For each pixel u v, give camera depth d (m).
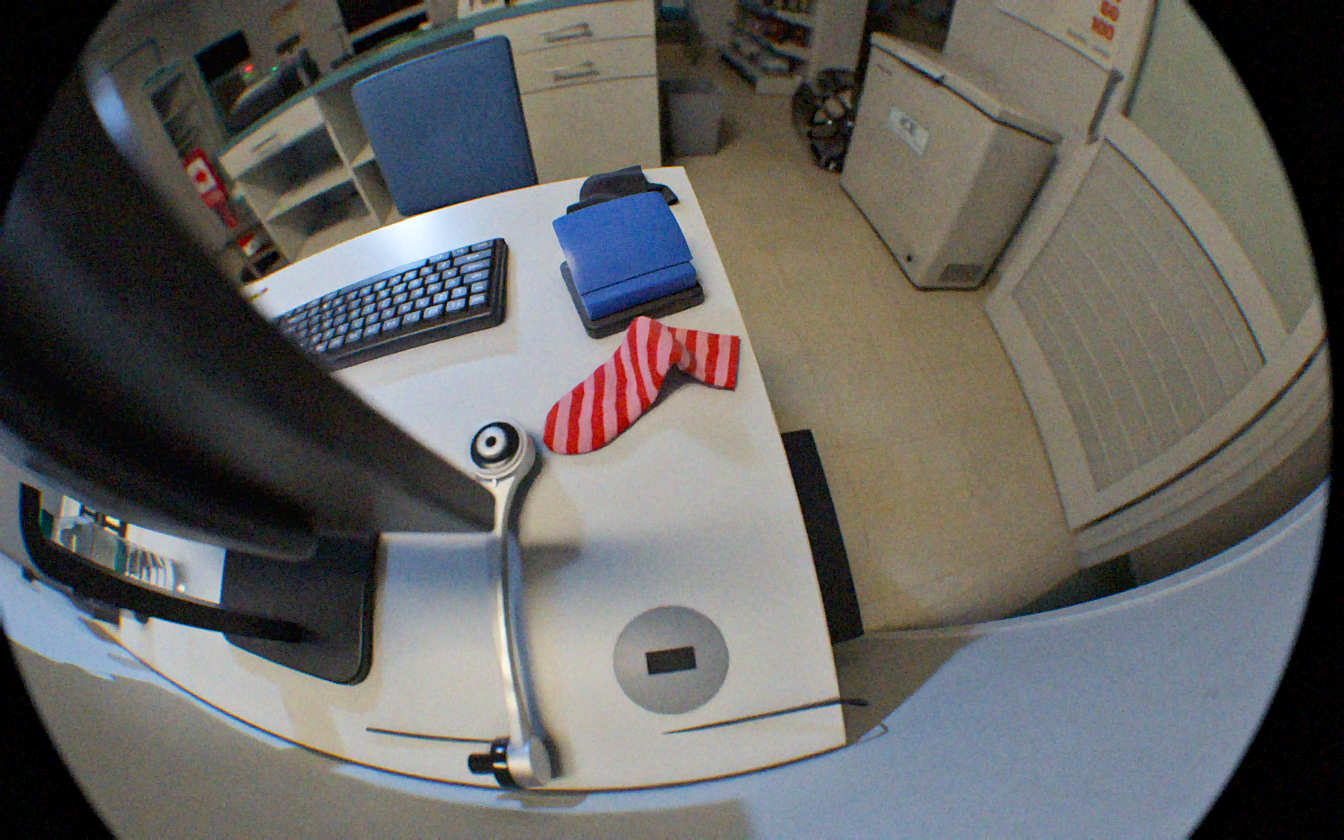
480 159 0.828
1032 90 0.742
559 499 0.304
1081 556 0.841
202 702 0.191
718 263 0.414
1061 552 0.867
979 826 0.068
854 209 1.622
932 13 2.202
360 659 0.233
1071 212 0.753
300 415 0.071
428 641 0.254
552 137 1.418
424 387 0.358
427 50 1.265
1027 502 0.962
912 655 0.426
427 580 0.276
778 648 0.247
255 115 0.893
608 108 1.342
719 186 1.702
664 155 1.866
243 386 0.054
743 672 0.241
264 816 0.074
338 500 0.120
